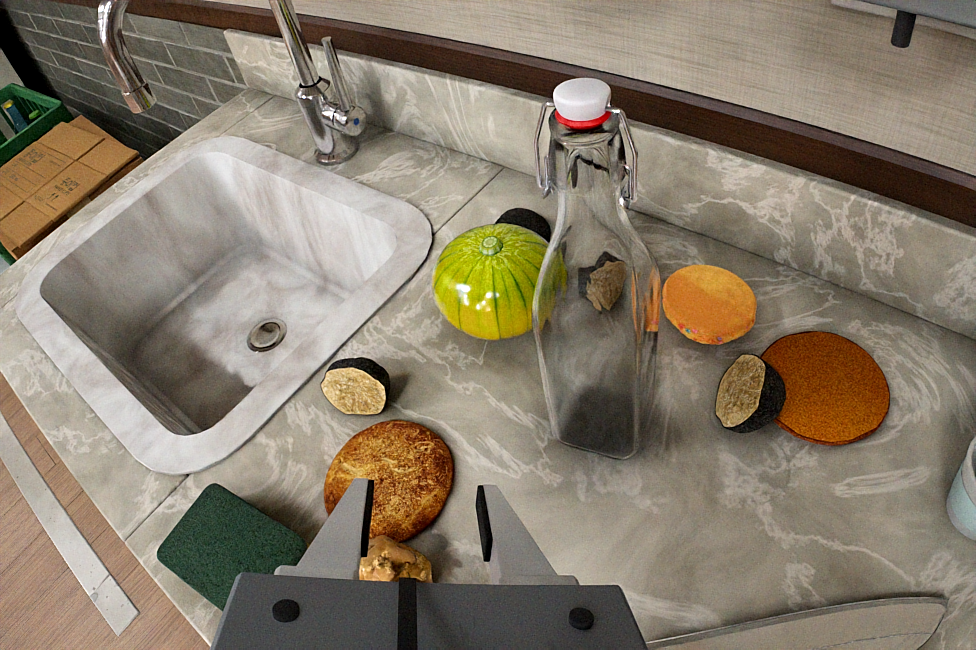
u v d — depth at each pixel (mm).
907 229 414
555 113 268
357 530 190
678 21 443
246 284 821
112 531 1387
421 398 489
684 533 387
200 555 395
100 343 734
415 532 413
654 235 560
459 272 465
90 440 514
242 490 460
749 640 331
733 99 459
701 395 449
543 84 560
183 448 489
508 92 585
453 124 662
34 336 612
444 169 675
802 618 333
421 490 428
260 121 819
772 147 457
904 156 395
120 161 1057
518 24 538
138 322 791
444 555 405
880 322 460
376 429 467
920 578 338
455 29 589
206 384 720
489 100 602
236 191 814
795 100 426
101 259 732
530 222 565
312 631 131
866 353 435
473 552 403
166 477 478
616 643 137
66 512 1436
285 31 612
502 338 477
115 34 479
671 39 457
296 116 809
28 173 1111
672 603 361
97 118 1616
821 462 399
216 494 424
